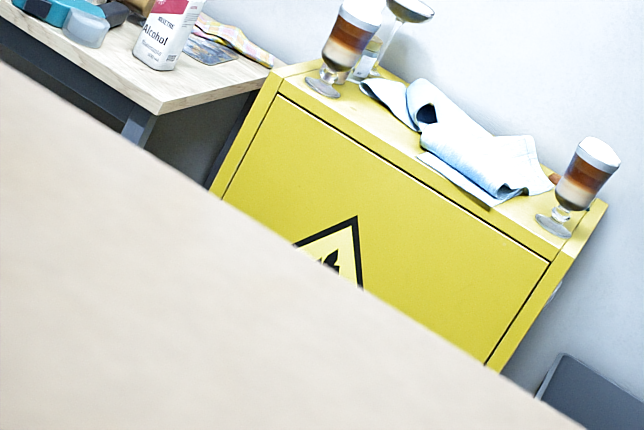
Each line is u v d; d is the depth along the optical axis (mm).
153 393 117
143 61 2077
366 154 2020
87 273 132
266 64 2411
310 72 2150
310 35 2493
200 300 139
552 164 2380
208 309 138
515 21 2346
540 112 2366
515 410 153
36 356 113
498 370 2022
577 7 2300
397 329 158
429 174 1991
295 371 135
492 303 2001
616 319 2402
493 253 1982
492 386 156
